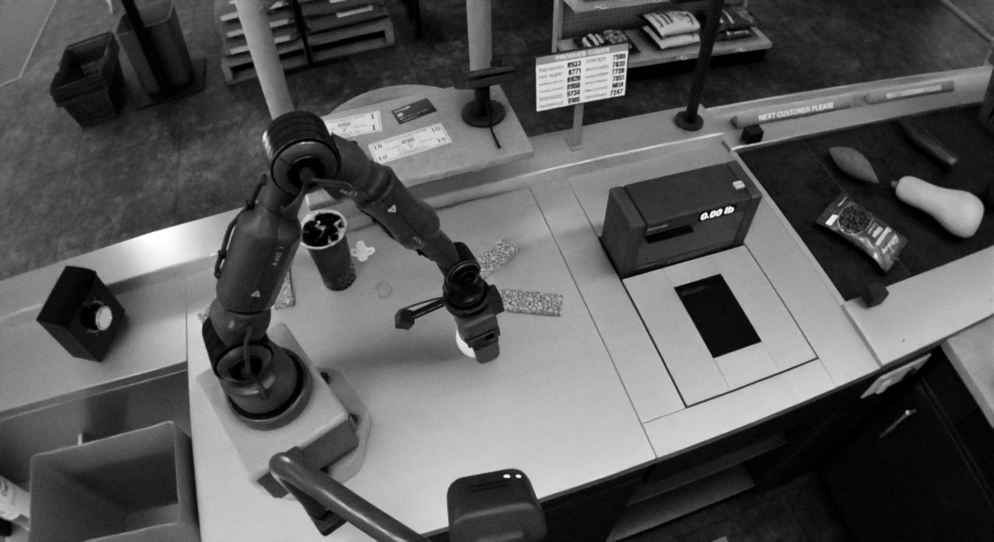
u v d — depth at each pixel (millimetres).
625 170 1417
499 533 397
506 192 1376
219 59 3225
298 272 1251
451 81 3020
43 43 3539
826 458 1721
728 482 1727
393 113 1294
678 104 2916
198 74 3128
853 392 1174
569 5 2705
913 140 1480
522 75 3045
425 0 3518
